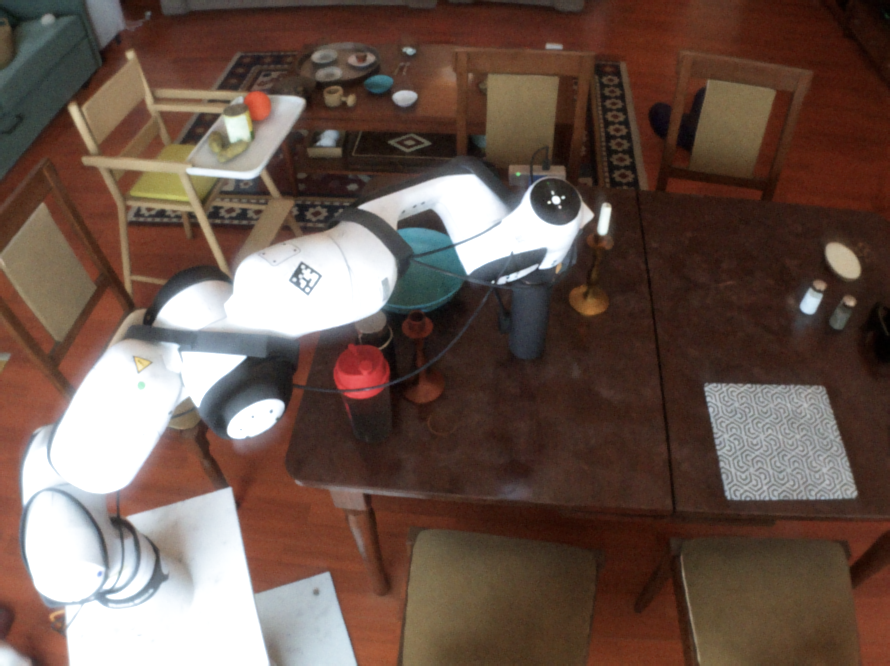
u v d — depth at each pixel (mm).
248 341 706
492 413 1285
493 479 1194
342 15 4175
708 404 1285
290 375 742
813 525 1905
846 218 1656
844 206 2882
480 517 1959
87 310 1732
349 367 1106
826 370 1337
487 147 2021
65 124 3446
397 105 2564
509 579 1350
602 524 1936
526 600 1320
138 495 2001
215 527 1163
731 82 1857
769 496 1153
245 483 2033
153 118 2165
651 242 1591
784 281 1505
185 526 1163
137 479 2037
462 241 847
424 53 2846
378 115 2532
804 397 1290
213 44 3978
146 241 2769
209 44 3982
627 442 1238
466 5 4237
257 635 1039
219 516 1177
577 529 1928
